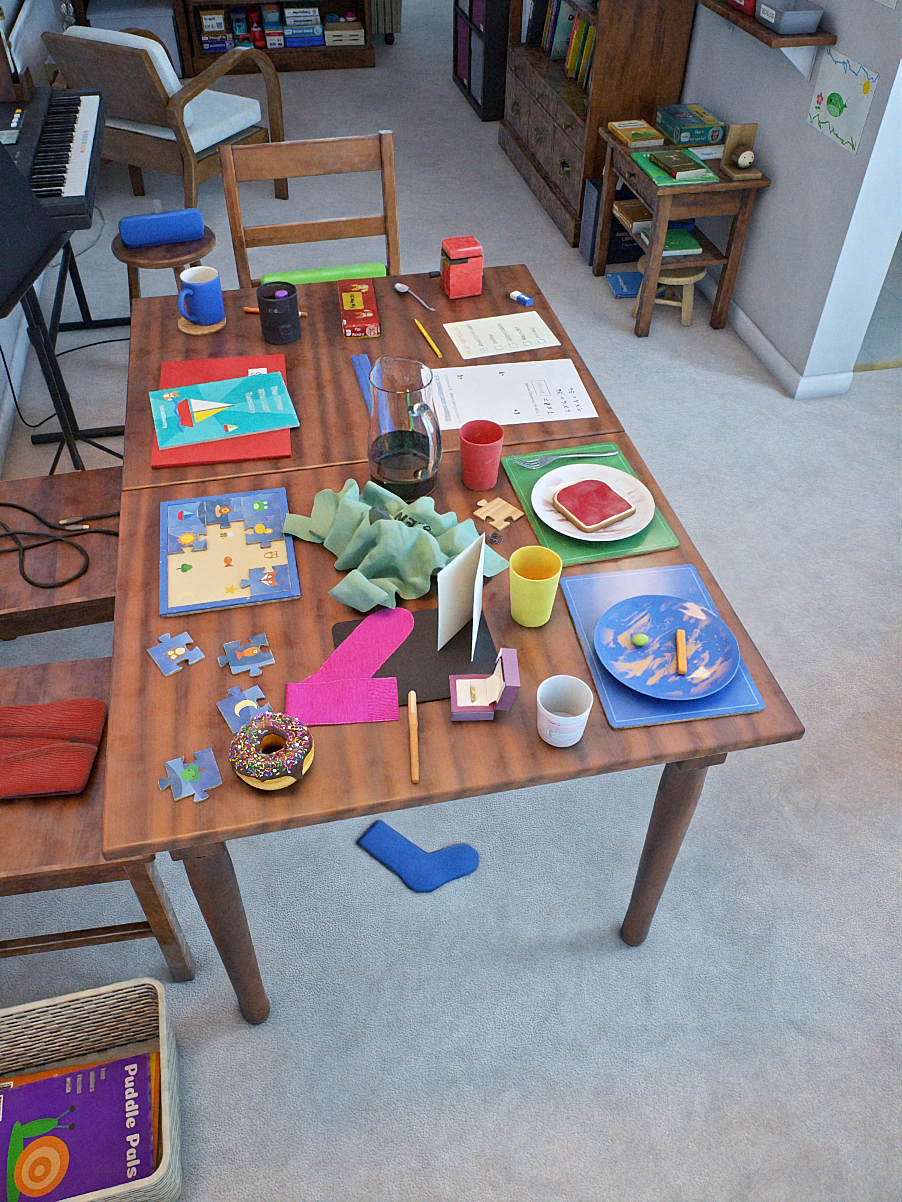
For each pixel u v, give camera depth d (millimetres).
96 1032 1607
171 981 1748
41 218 2275
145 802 1148
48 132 2766
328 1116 1586
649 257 3255
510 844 1957
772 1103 1605
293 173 2312
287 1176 1522
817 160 2881
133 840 1111
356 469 1631
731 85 3311
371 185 4468
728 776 2082
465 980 1753
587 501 1533
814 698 2243
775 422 3072
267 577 1422
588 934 1819
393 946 1799
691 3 3442
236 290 2100
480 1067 1644
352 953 1788
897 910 1858
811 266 2990
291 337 1948
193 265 3090
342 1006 1717
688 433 3024
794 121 2970
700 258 3321
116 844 1107
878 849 1955
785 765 2104
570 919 1840
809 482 2844
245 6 5732
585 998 1731
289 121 5096
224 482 1603
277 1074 1633
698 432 3028
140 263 2833
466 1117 1587
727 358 3358
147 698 1265
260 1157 1542
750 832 1982
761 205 3228
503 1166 1535
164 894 1562
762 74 3110
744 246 3377
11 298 2091
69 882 1468
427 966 1771
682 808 1450
